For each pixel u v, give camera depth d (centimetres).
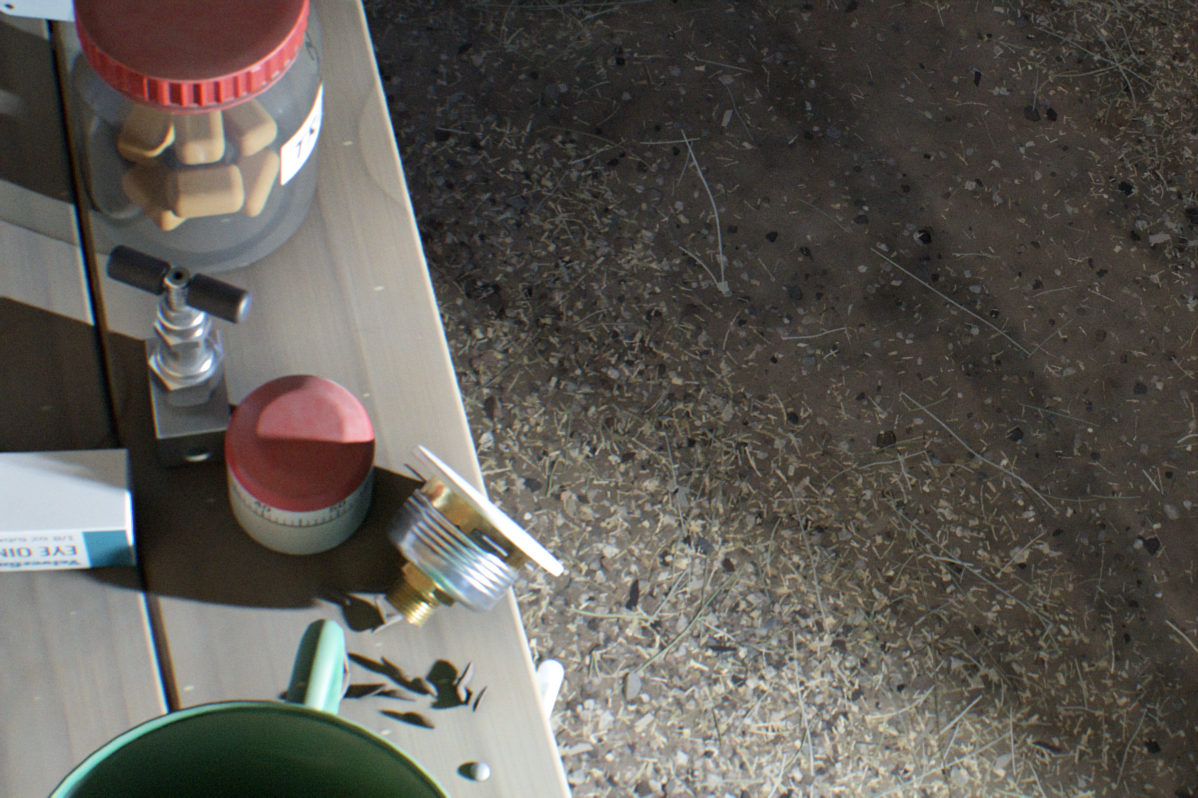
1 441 87.1
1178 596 201.3
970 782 186.0
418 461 92.2
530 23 214.7
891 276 211.1
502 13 214.4
